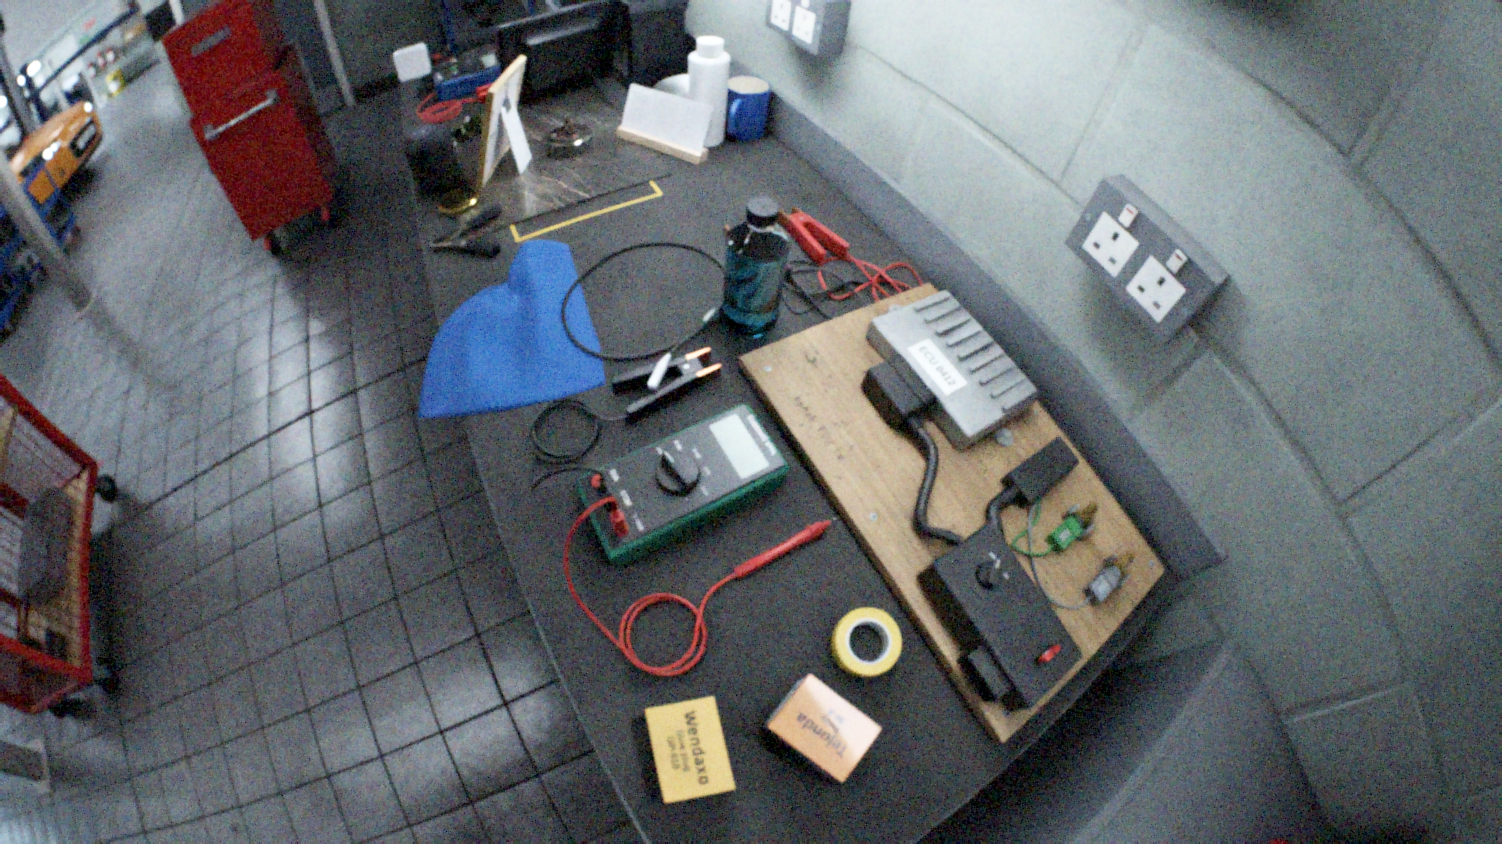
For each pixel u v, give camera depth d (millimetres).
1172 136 363
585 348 607
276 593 1183
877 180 737
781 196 804
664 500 483
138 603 1027
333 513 1341
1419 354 213
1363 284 249
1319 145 240
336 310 1744
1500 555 140
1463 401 177
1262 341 361
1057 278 560
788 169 848
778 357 610
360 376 1599
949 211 664
